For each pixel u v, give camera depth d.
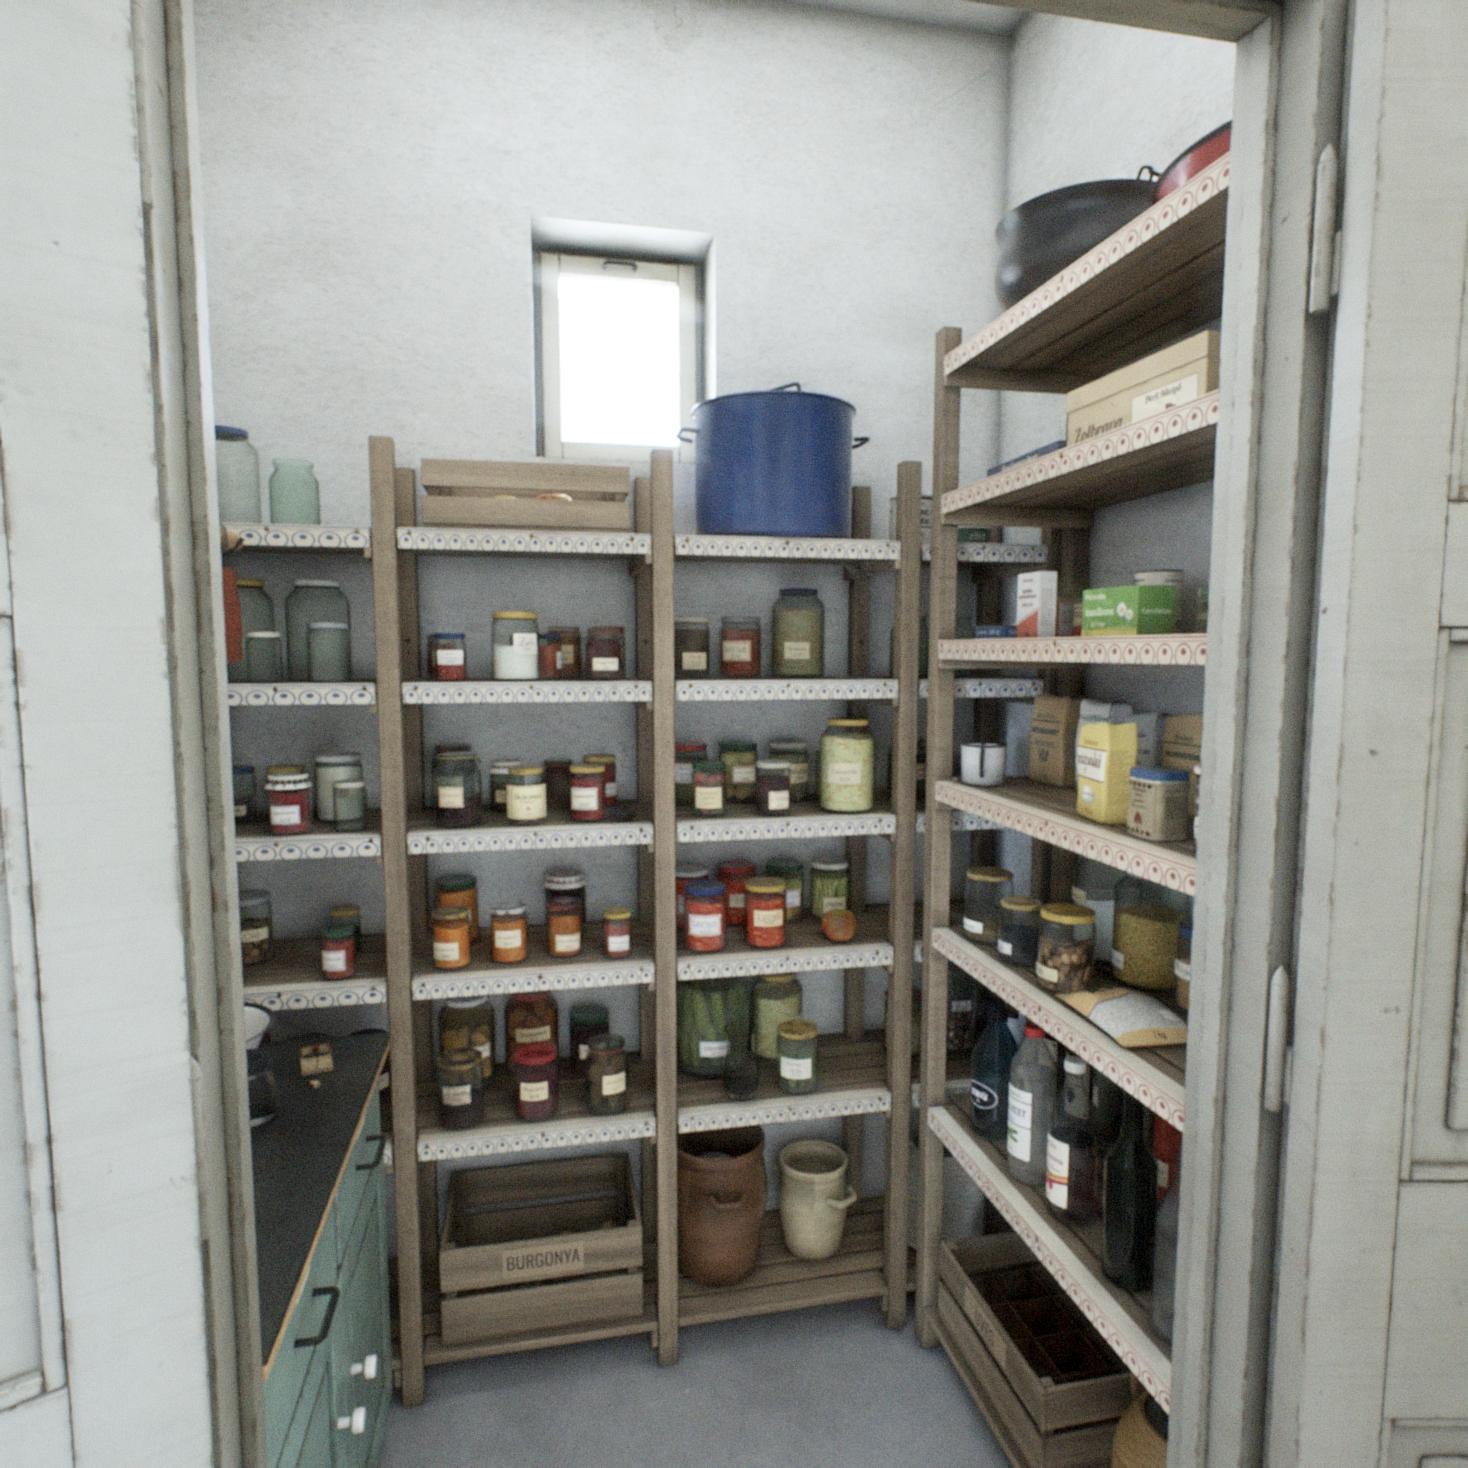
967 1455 1.709
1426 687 0.761
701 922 1.892
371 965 1.829
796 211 2.084
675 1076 1.867
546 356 2.123
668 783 1.808
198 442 0.671
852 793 1.926
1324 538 0.786
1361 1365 0.818
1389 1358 0.817
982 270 2.187
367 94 1.882
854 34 2.074
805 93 2.064
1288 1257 0.837
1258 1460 0.907
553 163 1.967
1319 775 0.793
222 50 1.821
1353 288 0.750
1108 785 1.379
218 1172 0.703
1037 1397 1.533
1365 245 0.735
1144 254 1.270
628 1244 1.900
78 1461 0.584
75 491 0.545
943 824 1.865
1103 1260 1.436
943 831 1.866
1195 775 1.438
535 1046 1.895
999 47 2.146
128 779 0.572
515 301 1.977
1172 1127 1.539
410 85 1.896
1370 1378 0.819
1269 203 0.832
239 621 1.492
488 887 2.080
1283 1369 0.844
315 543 1.636
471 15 1.908
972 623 2.265
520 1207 2.141
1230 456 0.874
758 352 2.095
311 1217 1.147
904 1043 1.967
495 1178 2.115
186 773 0.655
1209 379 1.210
